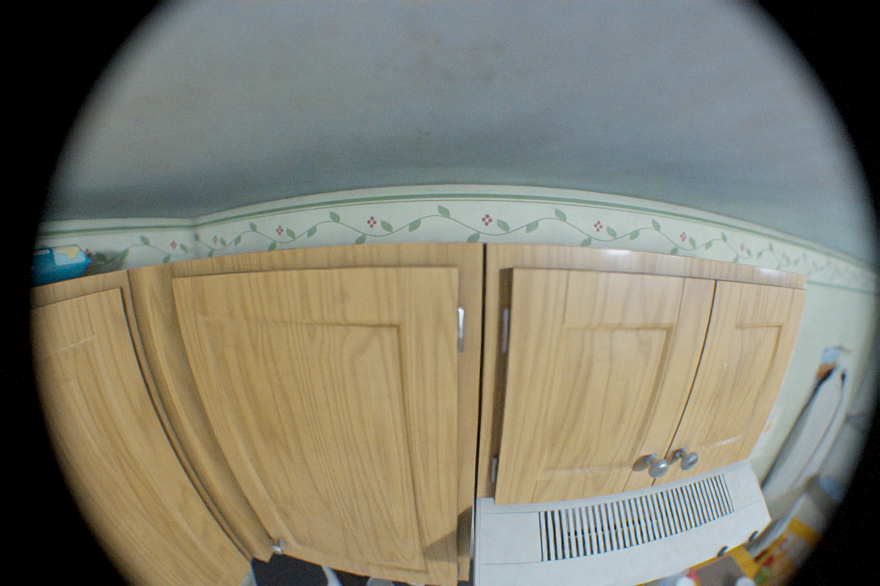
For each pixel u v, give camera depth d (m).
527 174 0.446
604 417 0.305
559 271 0.263
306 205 0.571
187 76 0.092
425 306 0.278
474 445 0.342
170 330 0.302
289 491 0.373
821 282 0.527
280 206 0.572
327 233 0.586
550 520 0.340
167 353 0.294
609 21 0.086
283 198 0.557
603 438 0.313
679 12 0.064
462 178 0.495
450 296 0.274
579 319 0.274
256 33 0.083
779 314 0.257
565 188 0.534
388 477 0.345
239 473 0.374
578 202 0.546
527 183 0.517
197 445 0.329
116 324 0.219
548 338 0.281
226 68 0.102
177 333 0.317
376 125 0.242
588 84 0.153
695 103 0.136
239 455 0.360
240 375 0.316
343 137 0.263
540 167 0.396
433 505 0.353
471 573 0.645
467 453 0.346
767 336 0.272
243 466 0.367
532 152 0.328
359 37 0.109
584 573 0.273
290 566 0.535
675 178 0.335
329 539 0.406
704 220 0.530
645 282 0.261
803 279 0.257
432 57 0.136
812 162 0.128
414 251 0.283
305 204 0.570
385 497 0.356
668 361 0.283
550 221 0.560
